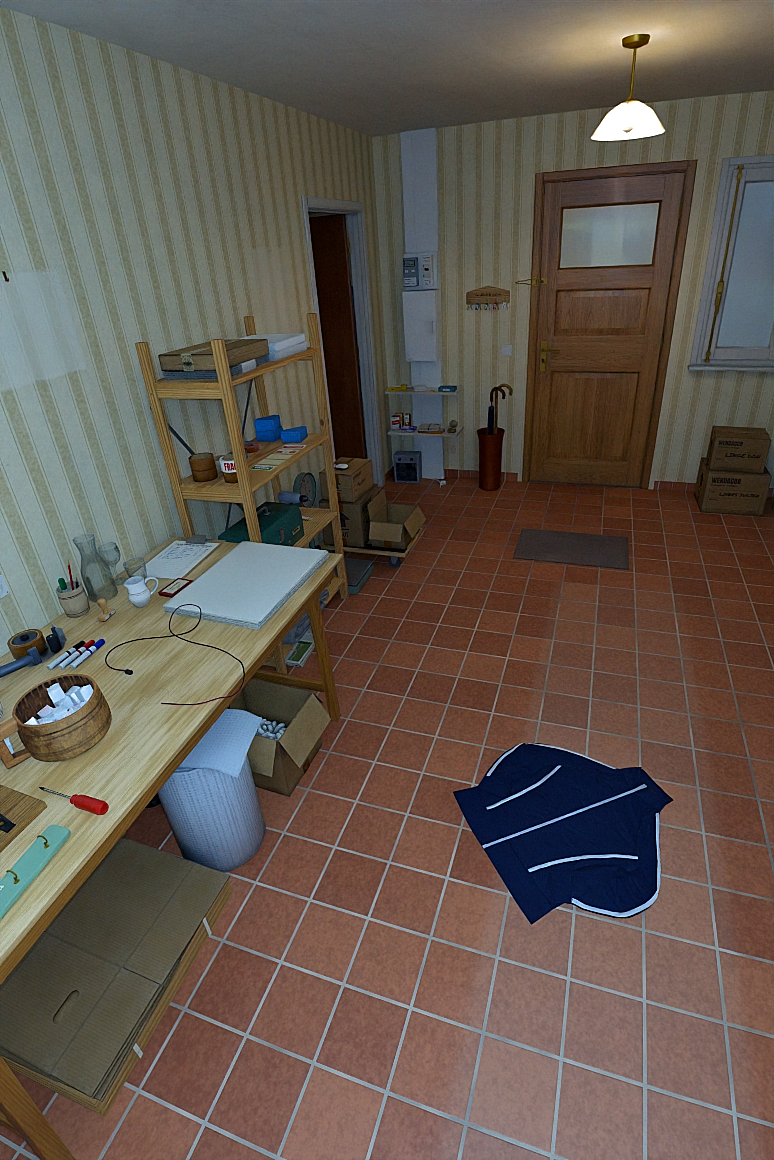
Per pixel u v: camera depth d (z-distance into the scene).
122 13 1.690
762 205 3.487
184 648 1.766
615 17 2.015
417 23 1.974
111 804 1.267
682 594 3.227
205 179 2.450
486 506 4.463
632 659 2.770
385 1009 1.553
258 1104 1.384
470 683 2.701
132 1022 1.458
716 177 3.488
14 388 1.755
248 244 2.798
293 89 2.677
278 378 3.205
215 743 1.774
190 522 2.512
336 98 2.900
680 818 2.003
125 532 2.262
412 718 2.527
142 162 2.114
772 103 3.233
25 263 1.736
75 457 2.000
